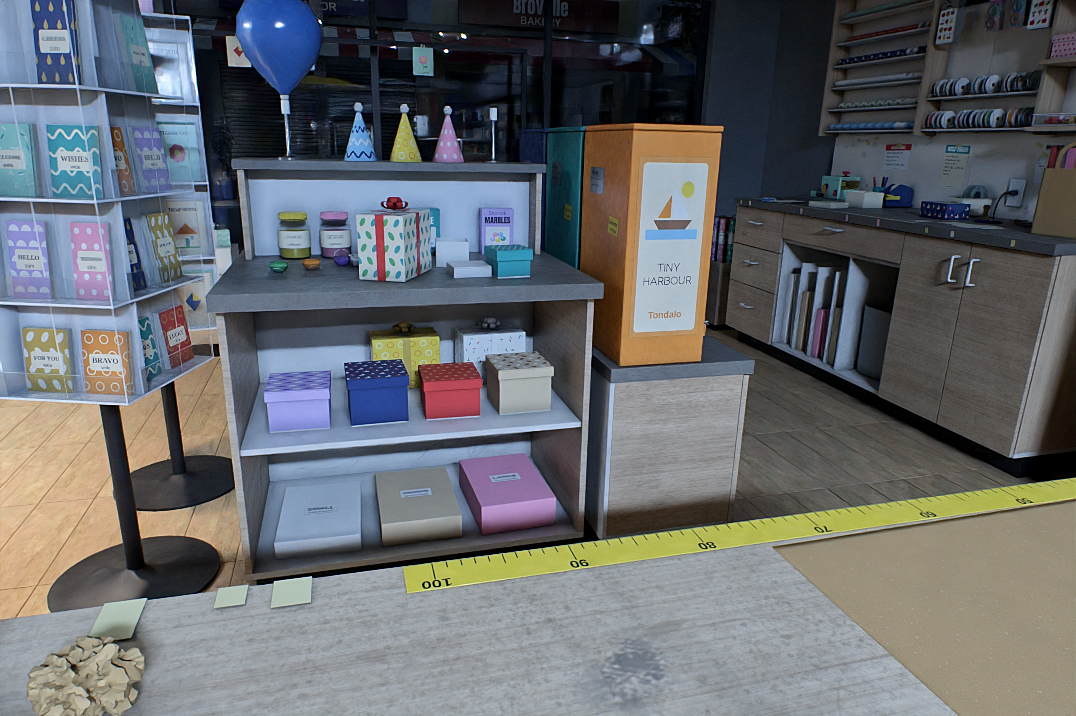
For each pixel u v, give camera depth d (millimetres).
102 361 1638
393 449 2374
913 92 3772
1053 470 2748
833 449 2931
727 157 5089
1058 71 2950
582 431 1941
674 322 1886
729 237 4662
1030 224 2957
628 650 414
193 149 2148
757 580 484
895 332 3142
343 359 2241
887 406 3337
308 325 2182
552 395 2141
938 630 438
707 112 4952
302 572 1839
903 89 3837
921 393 3019
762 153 5154
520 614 444
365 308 2213
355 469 2358
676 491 2036
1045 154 3091
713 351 2048
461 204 2203
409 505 2018
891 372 3178
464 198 2201
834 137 4435
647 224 1785
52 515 2284
